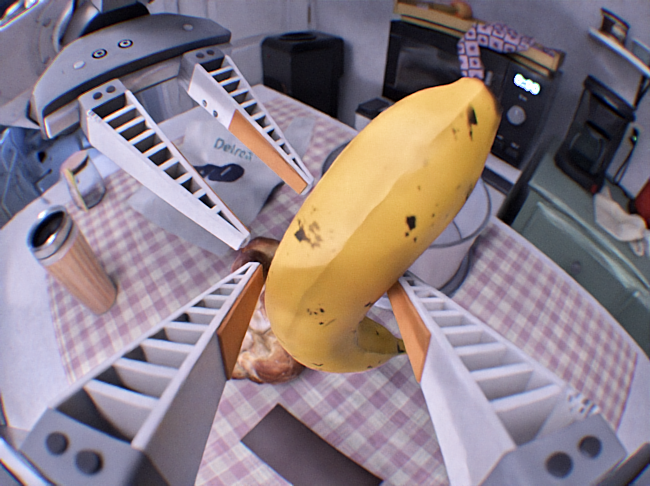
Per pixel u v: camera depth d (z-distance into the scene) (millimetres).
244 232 106
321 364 123
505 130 637
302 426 314
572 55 620
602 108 461
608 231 526
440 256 368
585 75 624
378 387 355
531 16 647
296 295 82
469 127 58
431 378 58
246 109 131
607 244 508
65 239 287
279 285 88
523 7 645
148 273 452
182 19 128
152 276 449
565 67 671
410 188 61
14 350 310
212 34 134
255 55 1278
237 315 73
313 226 74
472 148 60
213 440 299
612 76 533
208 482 260
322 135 723
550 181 634
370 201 64
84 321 381
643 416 237
